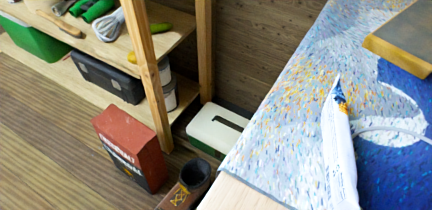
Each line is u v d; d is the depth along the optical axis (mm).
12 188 1218
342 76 389
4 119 1458
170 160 1290
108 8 1158
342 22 467
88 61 1319
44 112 1483
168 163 1282
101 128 978
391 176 295
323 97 365
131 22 761
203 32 1124
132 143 938
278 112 348
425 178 293
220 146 1173
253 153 312
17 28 1455
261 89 1298
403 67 391
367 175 296
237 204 280
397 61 394
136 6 722
